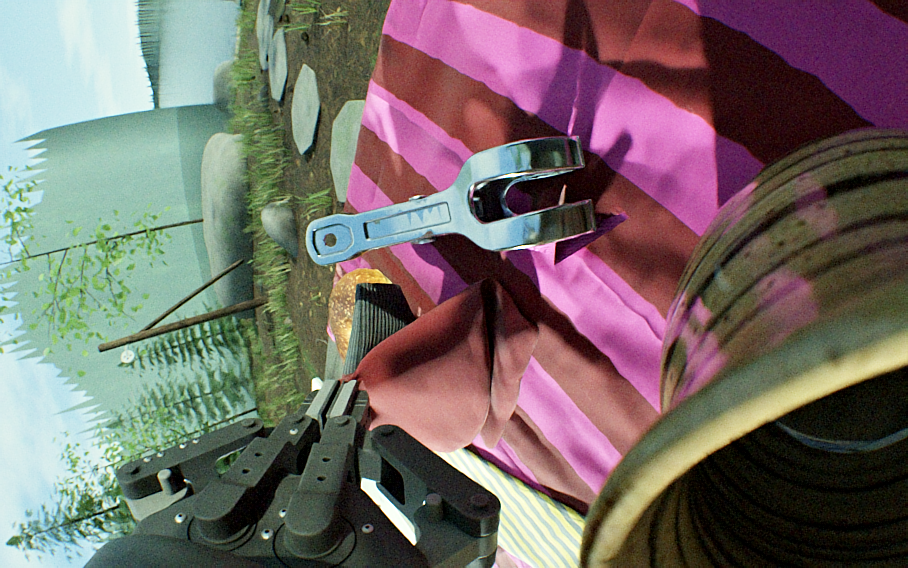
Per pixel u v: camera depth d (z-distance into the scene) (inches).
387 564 2.85
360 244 6.34
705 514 2.10
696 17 3.26
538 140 4.41
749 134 3.27
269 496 3.60
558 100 5.04
